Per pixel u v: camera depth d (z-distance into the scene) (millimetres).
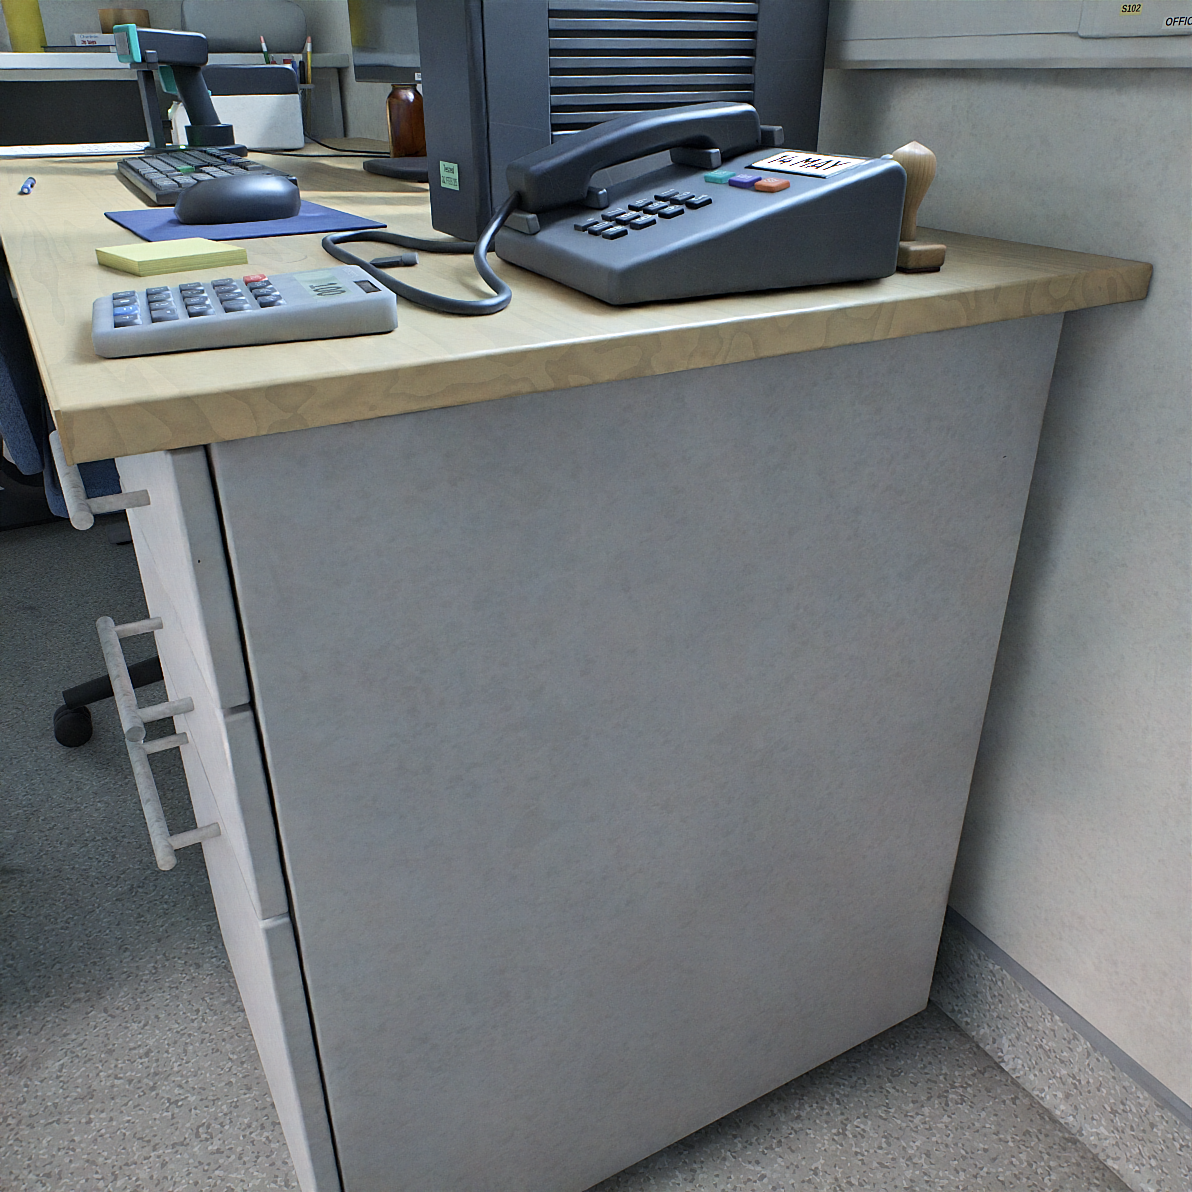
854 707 787
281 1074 737
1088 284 688
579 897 722
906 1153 933
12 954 1147
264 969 651
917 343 669
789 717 755
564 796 676
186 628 588
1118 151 723
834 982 932
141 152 1674
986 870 997
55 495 1163
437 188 803
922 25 777
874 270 638
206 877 1255
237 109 1663
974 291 640
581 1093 814
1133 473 768
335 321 518
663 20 761
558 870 701
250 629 523
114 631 761
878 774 837
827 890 868
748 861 800
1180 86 677
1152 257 719
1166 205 702
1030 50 704
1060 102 753
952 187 853
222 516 497
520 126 740
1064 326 791
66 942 1163
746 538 664
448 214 796
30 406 1156
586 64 746
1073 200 761
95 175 1347
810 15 816
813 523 688
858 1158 928
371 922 639
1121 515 784
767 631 708
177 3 2404
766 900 831
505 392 512
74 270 706
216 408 448
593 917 738
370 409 482
